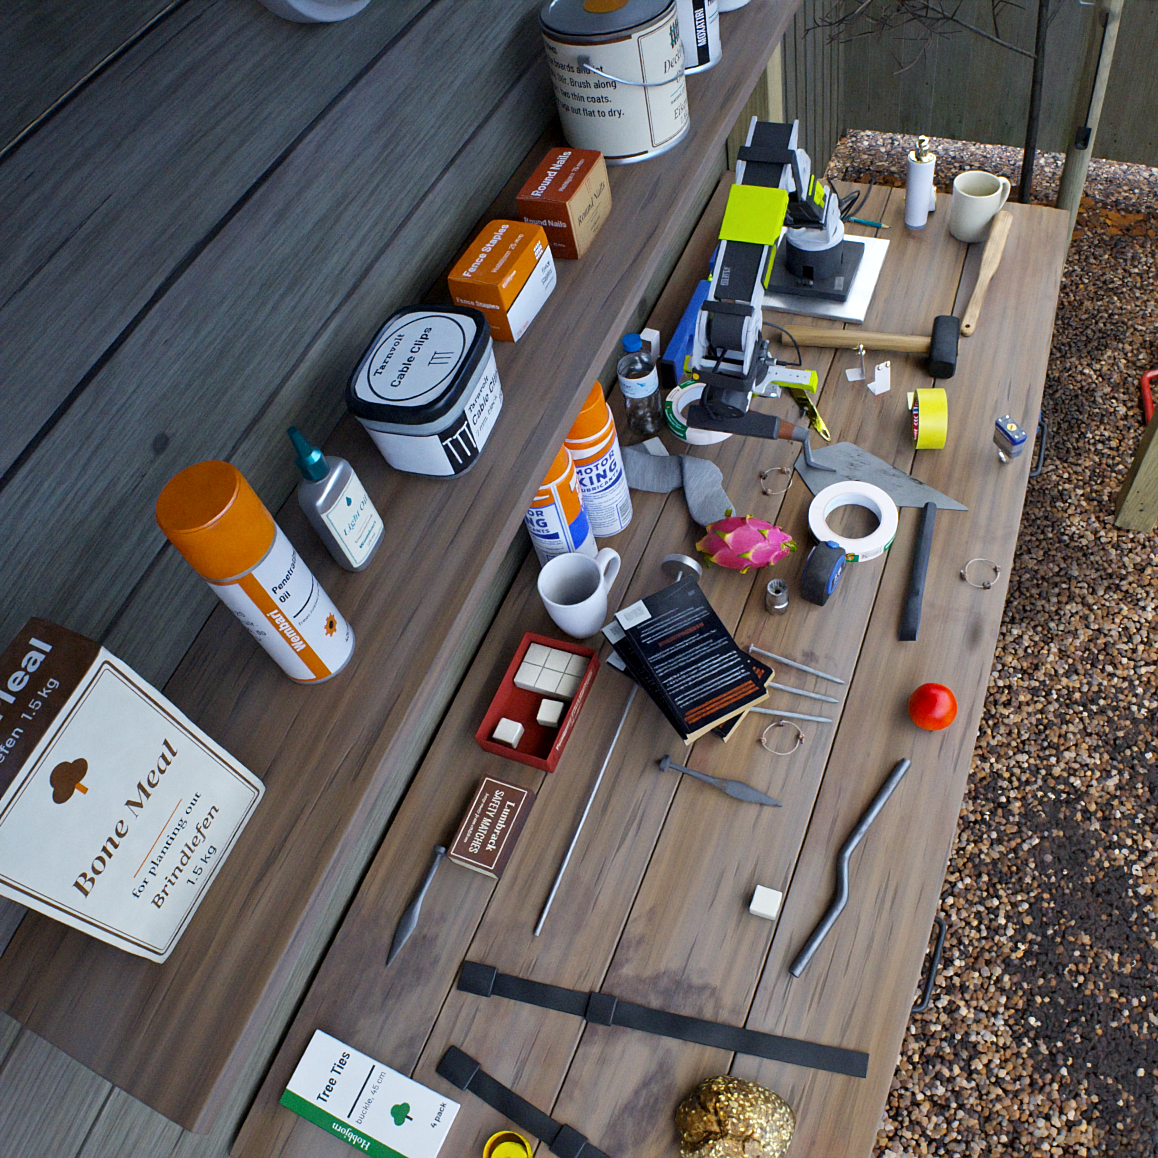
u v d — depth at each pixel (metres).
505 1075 0.987
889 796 1.072
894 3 2.775
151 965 0.640
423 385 0.772
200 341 0.721
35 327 0.583
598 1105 0.956
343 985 1.071
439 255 0.997
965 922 1.796
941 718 1.078
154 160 0.633
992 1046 1.660
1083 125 2.093
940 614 1.194
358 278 0.894
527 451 0.839
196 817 0.633
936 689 1.088
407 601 0.773
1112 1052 1.608
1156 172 2.894
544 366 0.895
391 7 0.817
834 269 1.526
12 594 0.616
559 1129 0.946
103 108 0.582
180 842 0.624
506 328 0.905
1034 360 1.395
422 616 0.762
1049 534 2.225
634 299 0.941
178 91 0.634
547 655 1.242
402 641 0.752
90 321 0.622
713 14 1.102
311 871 0.659
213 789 0.643
